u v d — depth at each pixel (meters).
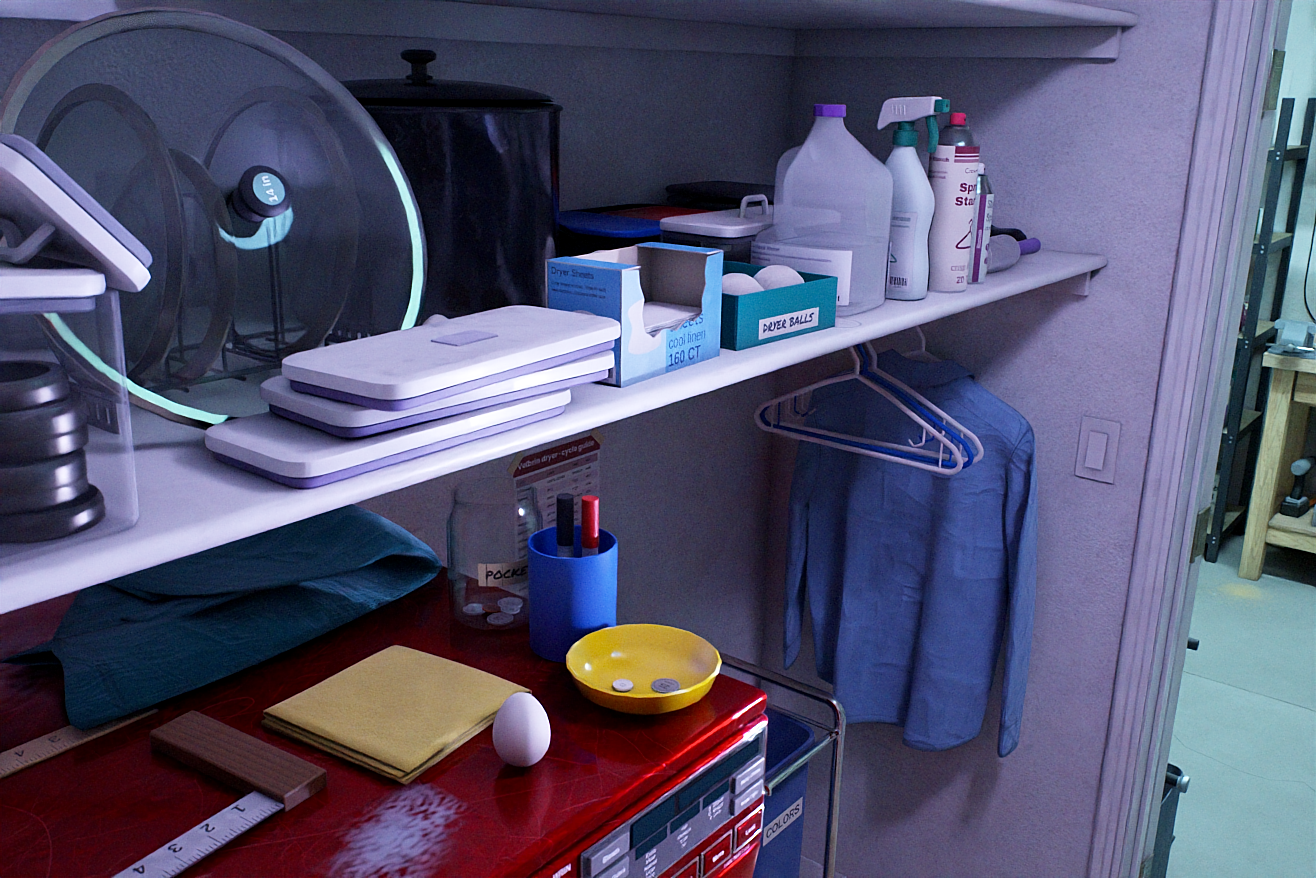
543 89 1.831
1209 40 1.864
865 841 2.651
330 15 1.492
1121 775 2.225
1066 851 2.341
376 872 0.763
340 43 1.532
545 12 1.778
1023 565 2.088
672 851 0.923
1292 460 4.826
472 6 1.667
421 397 0.850
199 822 0.810
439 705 0.943
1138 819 2.297
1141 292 2.023
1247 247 2.098
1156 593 2.108
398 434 0.872
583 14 1.842
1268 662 3.942
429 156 1.254
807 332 1.363
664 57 2.042
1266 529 4.524
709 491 2.417
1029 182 2.103
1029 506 2.074
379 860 0.773
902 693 2.380
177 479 0.838
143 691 0.938
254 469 0.847
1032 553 2.129
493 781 0.864
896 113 1.542
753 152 2.305
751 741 0.988
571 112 1.889
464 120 1.255
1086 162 2.034
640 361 1.126
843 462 2.357
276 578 1.077
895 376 2.209
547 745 0.877
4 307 0.657
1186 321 1.976
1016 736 2.221
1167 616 2.156
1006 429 2.097
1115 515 2.134
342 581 1.158
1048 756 2.322
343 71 1.544
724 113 2.207
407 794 0.846
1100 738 2.245
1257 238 4.534
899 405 1.964
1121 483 2.115
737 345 1.267
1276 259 4.800
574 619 1.026
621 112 1.983
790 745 2.086
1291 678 3.838
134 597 1.132
